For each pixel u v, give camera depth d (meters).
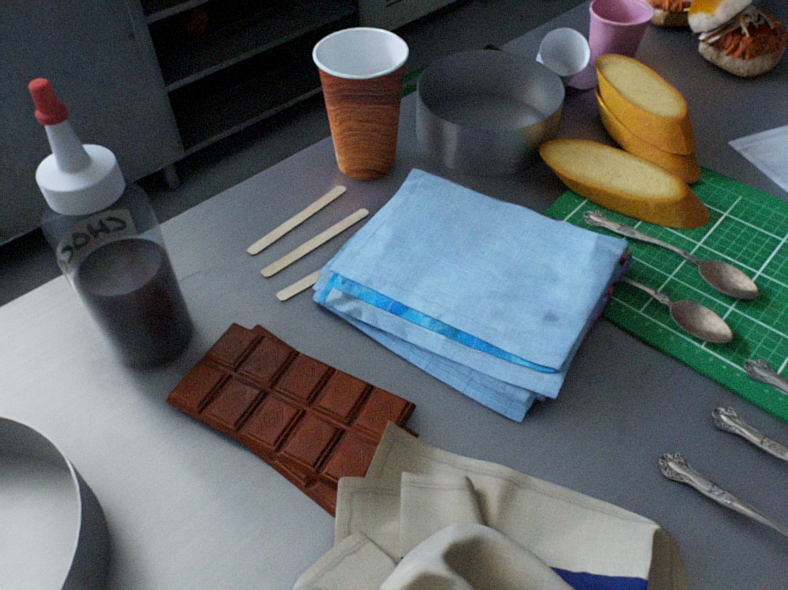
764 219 0.594
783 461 0.445
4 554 0.413
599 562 0.389
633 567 0.378
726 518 0.421
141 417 0.475
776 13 0.987
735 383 0.482
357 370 0.498
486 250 0.543
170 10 1.727
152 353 0.490
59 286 0.558
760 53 0.727
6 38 1.480
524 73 0.704
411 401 0.480
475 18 2.725
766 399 0.473
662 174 0.603
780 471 0.441
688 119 0.632
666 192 0.588
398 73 0.570
